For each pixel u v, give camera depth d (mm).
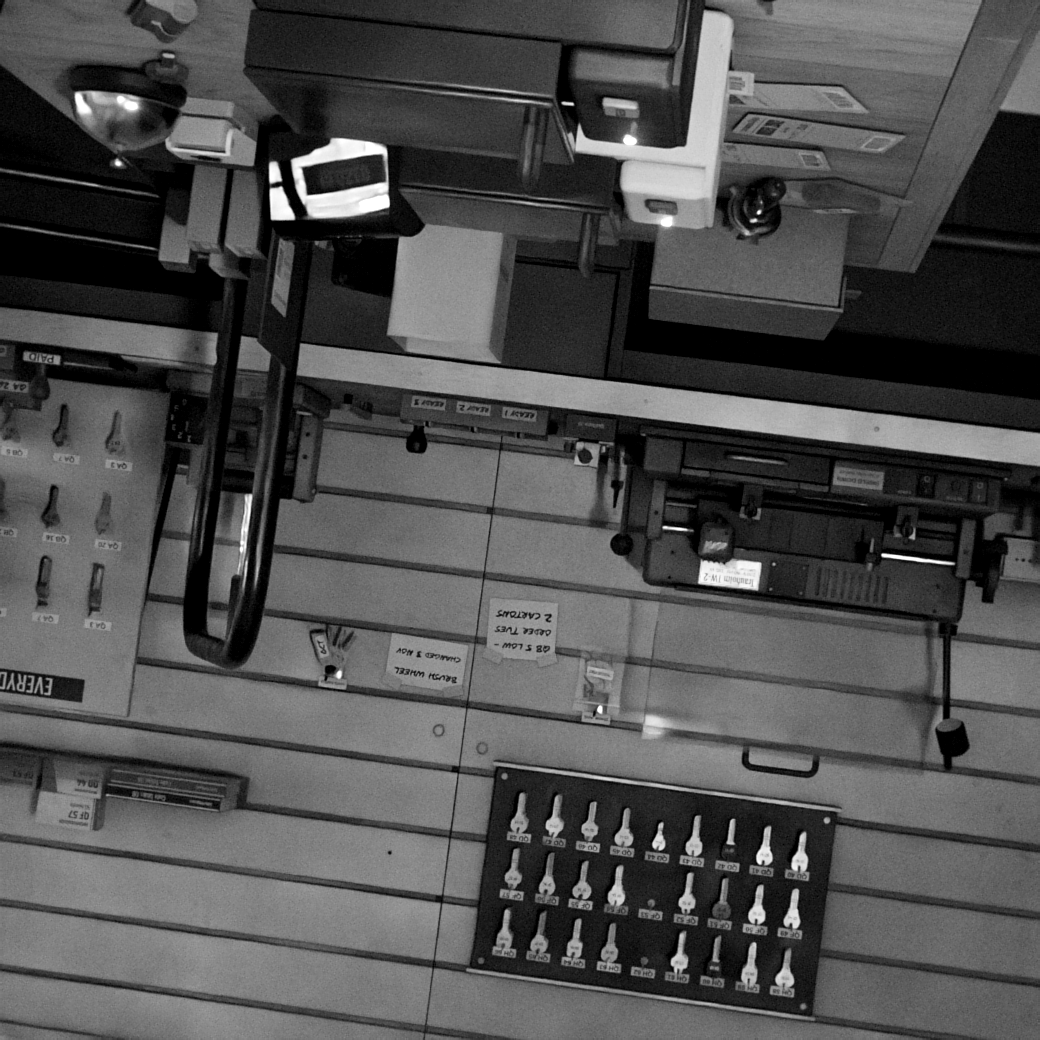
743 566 3767
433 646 4047
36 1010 4086
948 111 1644
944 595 3740
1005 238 2375
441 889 4036
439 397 3527
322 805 4057
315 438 3771
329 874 4052
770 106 1688
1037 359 3932
